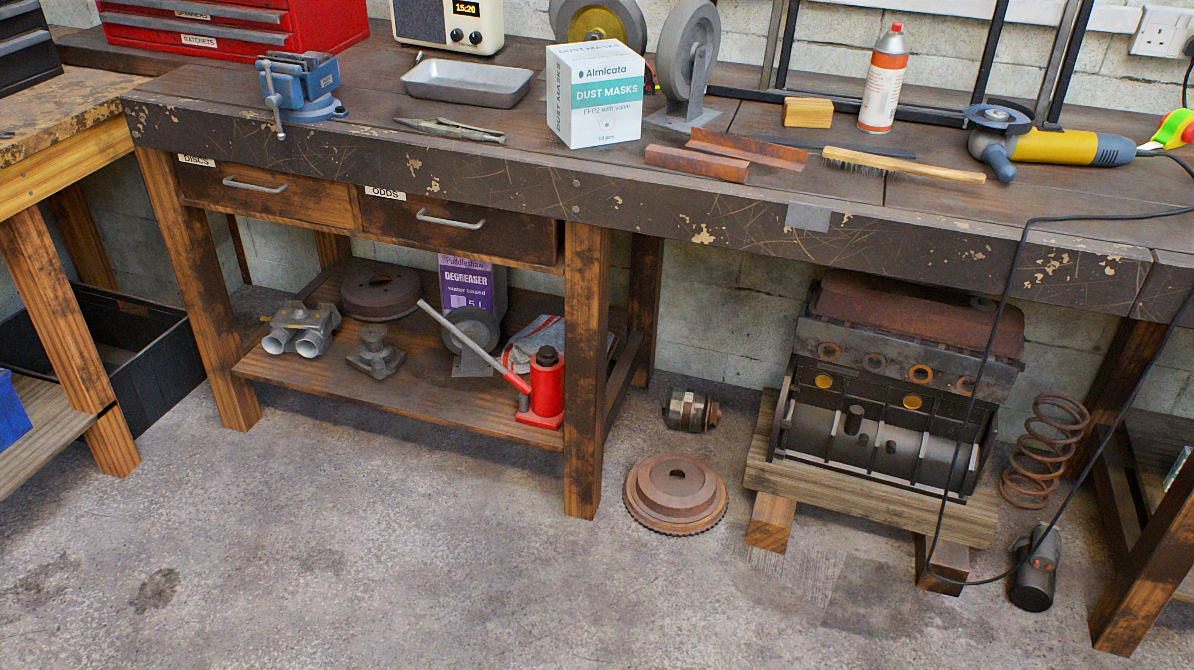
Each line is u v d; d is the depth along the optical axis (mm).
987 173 1505
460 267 2233
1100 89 1780
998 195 1434
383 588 1895
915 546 2019
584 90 1482
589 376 1801
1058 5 1689
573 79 1462
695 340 2457
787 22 1717
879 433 1892
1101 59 1748
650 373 2483
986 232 1331
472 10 1849
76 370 1931
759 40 1929
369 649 1771
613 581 1926
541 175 1508
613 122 1541
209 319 2064
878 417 1904
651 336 2375
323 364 2185
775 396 2174
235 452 2227
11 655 1738
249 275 2848
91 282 2633
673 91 1578
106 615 1820
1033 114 1498
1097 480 2022
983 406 1787
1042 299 1362
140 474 2155
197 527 2021
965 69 1835
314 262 2733
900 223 1361
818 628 1840
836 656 1786
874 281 1811
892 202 1403
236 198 1815
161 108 1680
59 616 1815
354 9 1958
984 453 1831
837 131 1642
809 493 1983
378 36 2046
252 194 1795
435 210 1676
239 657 1748
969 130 1664
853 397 1891
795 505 2002
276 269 2802
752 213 1428
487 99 1674
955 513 1873
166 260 2619
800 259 1450
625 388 2236
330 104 1634
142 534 2000
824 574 1958
